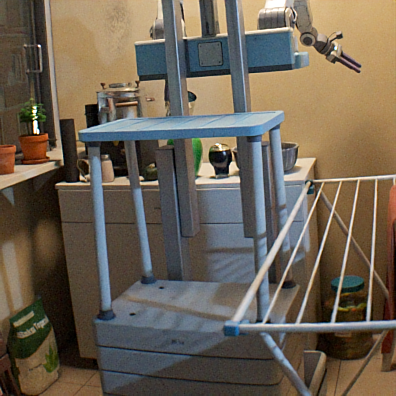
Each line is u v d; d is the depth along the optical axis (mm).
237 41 1938
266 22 2077
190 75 2069
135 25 2936
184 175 1987
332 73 2690
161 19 2229
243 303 1018
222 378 1520
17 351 2262
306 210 2384
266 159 1891
